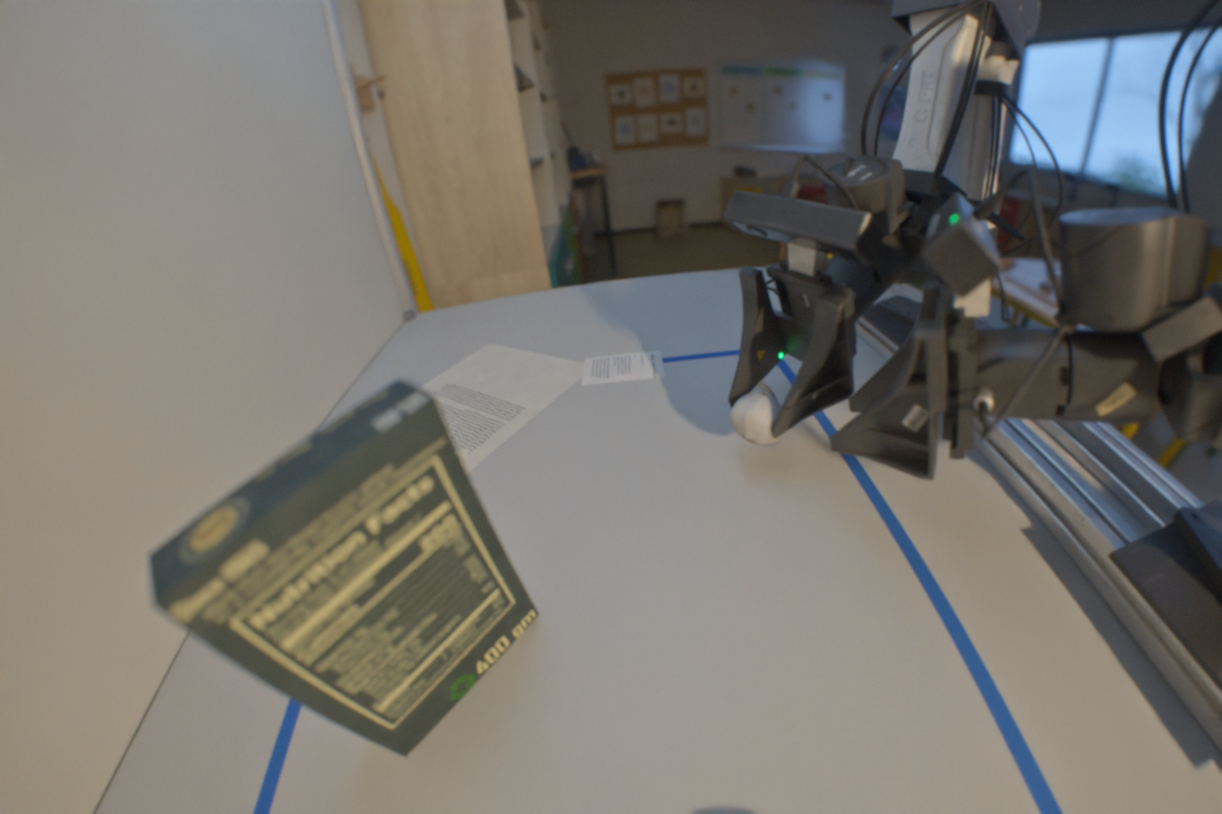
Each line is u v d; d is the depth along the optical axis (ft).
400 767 0.642
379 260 2.352
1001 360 0.630
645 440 1.415
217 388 1.129
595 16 10.796
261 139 1.264
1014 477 1.018
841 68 11.963
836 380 1.042
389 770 0.635
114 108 0.632
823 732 0.651
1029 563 0.830
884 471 1.176
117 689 0.591
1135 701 0.495
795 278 0.976
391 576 0.566
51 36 0.426
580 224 14.199
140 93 0.698
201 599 0.332
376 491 0.517
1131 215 0.399
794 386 1.036
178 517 0.912
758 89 12.540
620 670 0.812
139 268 0.803
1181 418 0.400
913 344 0.651
